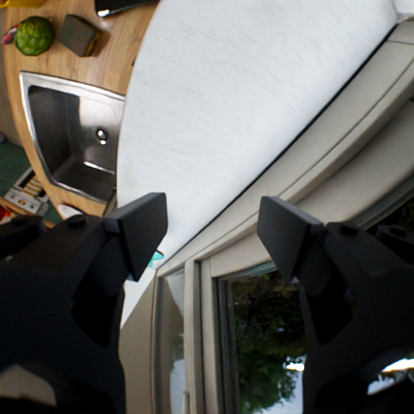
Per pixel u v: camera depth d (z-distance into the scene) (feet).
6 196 1.720
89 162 1.807
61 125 1.135
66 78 0.543
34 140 0.805
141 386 0.825
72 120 1.228
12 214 2.176
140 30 0.472
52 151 1.147
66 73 0.514
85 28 0.300
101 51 0.503
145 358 1.244
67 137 1.357
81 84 0.622
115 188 1.189
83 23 0.270
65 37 0.280
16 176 2.279
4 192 1.741
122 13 0.347
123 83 0.727
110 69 0.622
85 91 0.677
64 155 1.436
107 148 1.678
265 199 0.202
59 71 0.475
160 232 0.187
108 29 0.402
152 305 1.986
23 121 0.601
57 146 1.214
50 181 1.315
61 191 1.513
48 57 0.346
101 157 1.776
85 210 1.931
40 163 1.045
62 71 0.488
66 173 1.517
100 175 1.885
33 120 0.662
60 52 0.372
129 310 1.710
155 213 0.170
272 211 0.175
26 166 2.719
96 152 1.693
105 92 0.732
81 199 1.692
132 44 0.532
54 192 1.513
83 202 1.753
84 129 1.376
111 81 0.691
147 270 2.375
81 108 1.153
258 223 0.226
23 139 0.737
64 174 1.487
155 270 2.466
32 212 2.319
